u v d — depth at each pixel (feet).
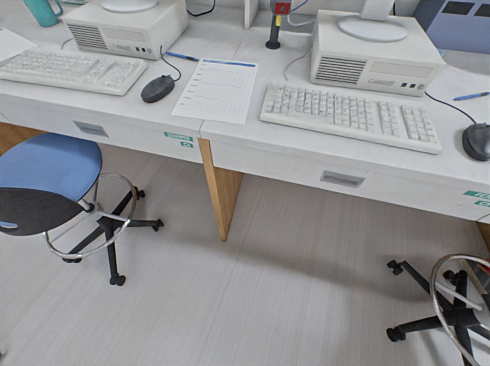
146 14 2.225
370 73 1.862
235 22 2.875
